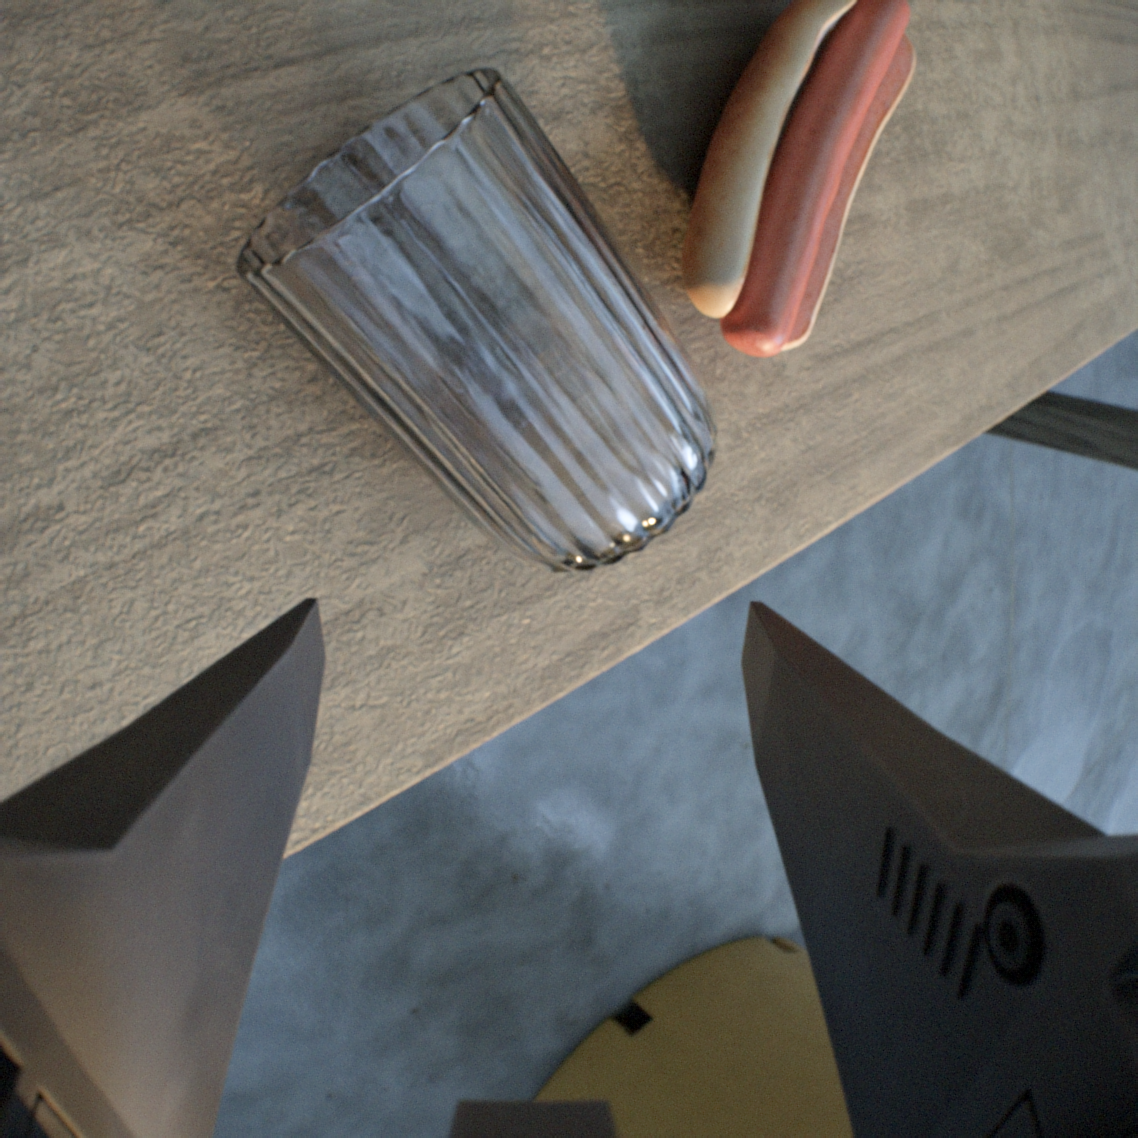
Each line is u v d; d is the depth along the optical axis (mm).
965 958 70
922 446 362
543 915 1581
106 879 70
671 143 256
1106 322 439
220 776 92
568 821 1552
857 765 91
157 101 178
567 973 1662
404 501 241
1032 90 355
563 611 280
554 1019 1681
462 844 1436
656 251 264
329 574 234
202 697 96
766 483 315
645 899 1725
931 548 1959
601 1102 57
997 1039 64
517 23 219
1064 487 2283
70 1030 62
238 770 96
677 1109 1550
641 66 243
